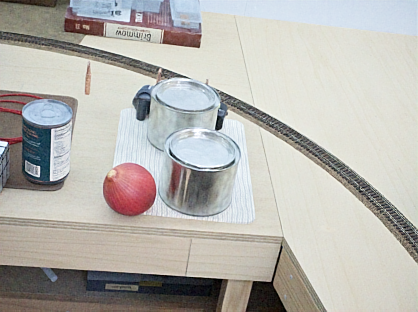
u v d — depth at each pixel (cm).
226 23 156.5
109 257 99.0
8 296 148.1
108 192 92.8
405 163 119.6
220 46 146.4
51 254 97.9
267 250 100.2
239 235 98.3
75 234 96.2
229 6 160.0
